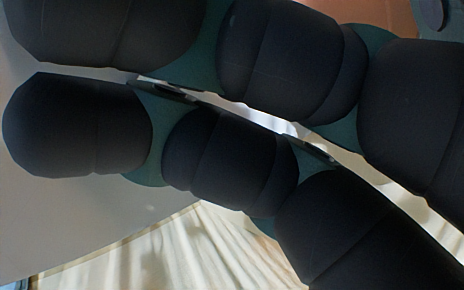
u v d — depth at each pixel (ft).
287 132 0.631
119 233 0.214
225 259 1.515
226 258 1.528
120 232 0.216
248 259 1.489
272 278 1.226
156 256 1.547
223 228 2.007
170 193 0.281
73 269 1.135
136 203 0.235
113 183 0.206
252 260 1.471
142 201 0.242
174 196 0.288
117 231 0.212
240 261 1.474
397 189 0.758
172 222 2.156
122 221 0.218
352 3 0.270
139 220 0.240
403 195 0.725
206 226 2.063
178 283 1.229
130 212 0.228
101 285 1.058
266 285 1.163
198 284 1.226
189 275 1.325
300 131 0.759
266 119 0.492
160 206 0.268
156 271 1.348
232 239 1.802
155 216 0.262
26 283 0.640
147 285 1.172
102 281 1.107
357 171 0.969
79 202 0.170
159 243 1.750
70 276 1.033
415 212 0.650
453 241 0.376
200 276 1.315
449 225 0.423
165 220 2.195
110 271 1.253
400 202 0.742
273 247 1.606
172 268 1.402
